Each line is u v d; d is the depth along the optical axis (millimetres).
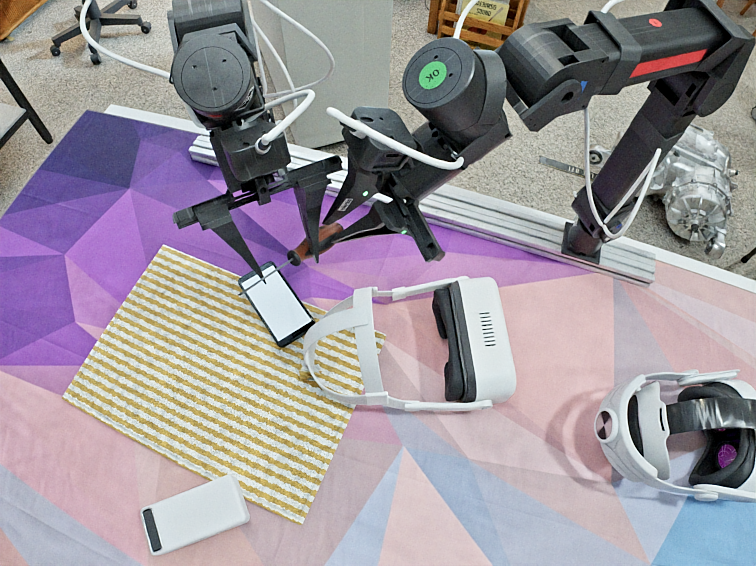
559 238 833
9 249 829
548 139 2046
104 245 837
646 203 1904
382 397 640
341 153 1967
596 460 689
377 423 709
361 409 718
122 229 854
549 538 638
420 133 424
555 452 694
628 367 758
